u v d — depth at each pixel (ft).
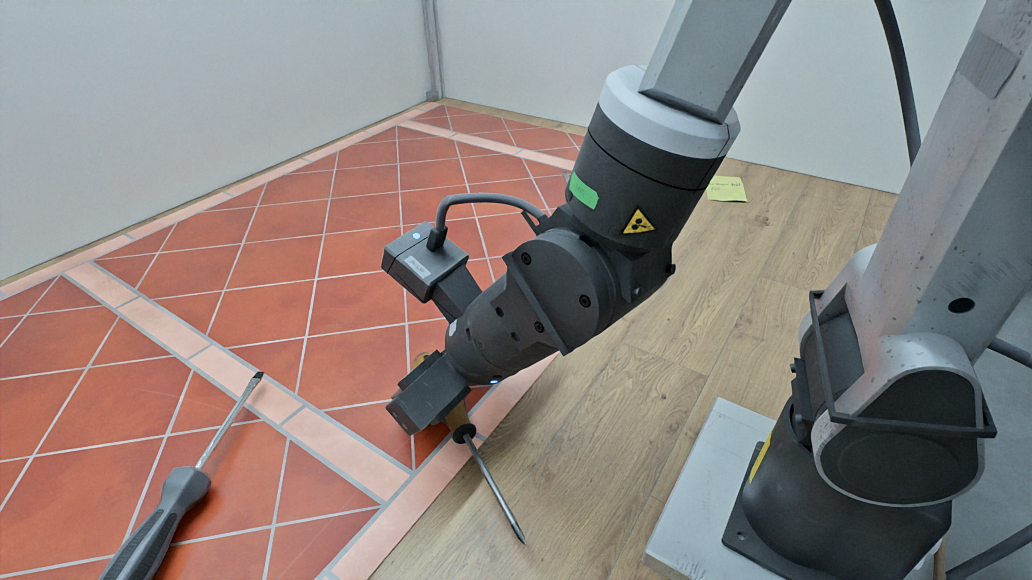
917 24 2.033
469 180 2.543
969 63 0.605
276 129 2.675
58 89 1.910
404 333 1.683
